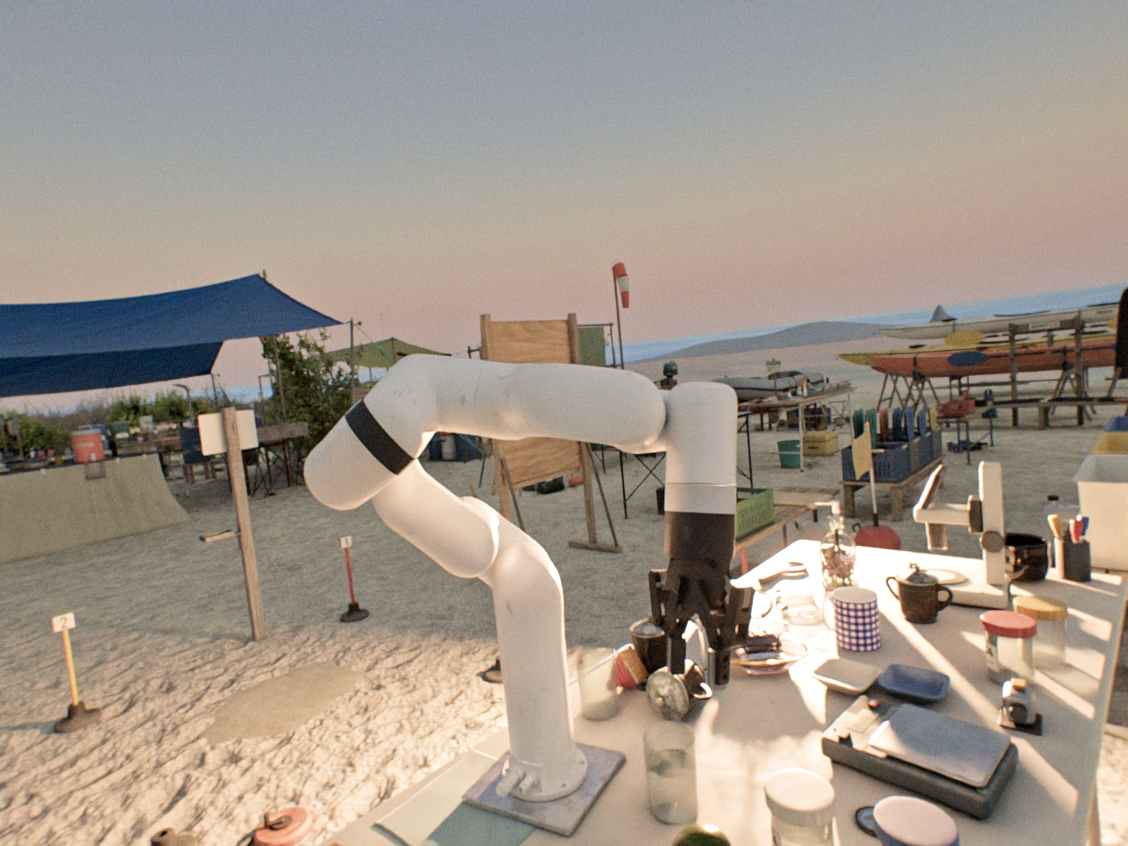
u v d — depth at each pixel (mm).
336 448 722
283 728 2698
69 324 8094
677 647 701
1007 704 949
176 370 11484
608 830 824
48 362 9373
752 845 774
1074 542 1478
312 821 2075
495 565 942
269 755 2509
